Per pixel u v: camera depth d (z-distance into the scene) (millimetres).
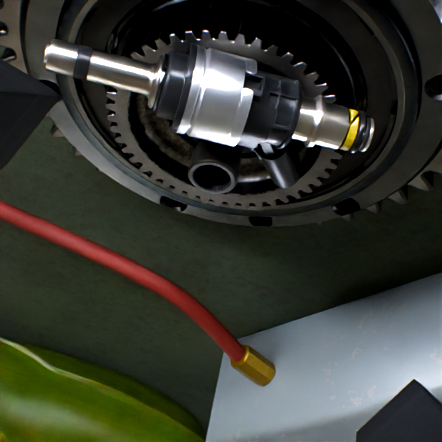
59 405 367
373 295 313
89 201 311
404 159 235
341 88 209
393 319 298
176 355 386
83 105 236
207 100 186
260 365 319
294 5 200
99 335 384
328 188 245
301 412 302
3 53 256
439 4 197
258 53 196
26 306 376
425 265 306
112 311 366
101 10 211
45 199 315
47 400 366
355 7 196
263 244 313
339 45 208
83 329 382
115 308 364
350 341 306
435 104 218
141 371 403
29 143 293
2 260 351
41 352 382
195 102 186
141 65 191
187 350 381
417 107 215
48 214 322
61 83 230
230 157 205
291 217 262
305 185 228
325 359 310
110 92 214
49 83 244
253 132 193
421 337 284
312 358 314
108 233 324
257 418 316
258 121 191
